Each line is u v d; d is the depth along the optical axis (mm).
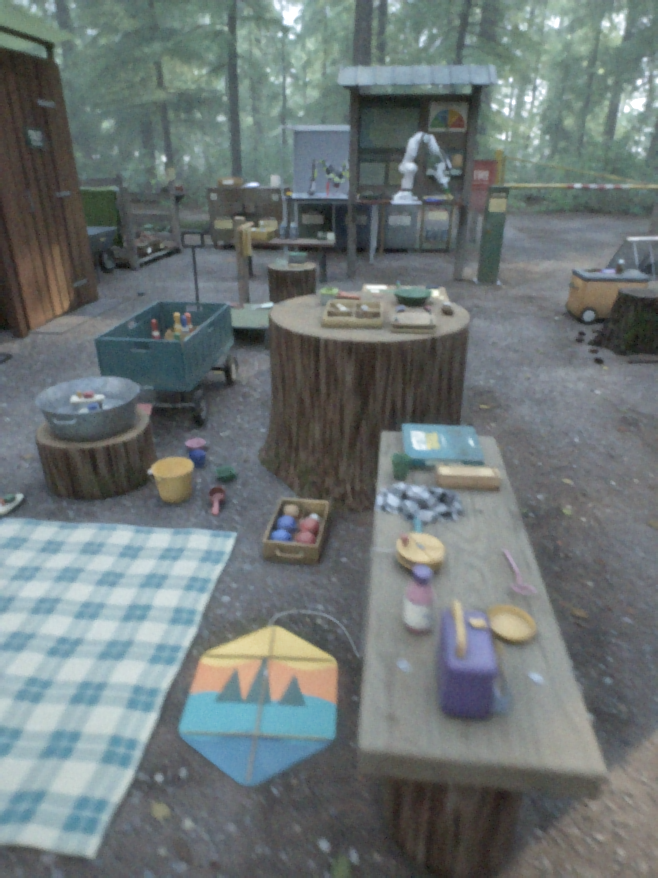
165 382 3060
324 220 9129
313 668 1702
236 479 2709
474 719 1044
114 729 1517
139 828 1298
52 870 1222
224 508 2491
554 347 4639
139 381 3075
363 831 1297
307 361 2334
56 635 1814
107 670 1691
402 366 2257
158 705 1582
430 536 1458
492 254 6826
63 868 1227
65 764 1429
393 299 2849
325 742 1488
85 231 5752
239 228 5071
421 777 1007
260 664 1713
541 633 1234
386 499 1683
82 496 2528
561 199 16727
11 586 2020
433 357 2305
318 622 1879
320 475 2491
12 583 2034
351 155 6685
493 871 1209
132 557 2169
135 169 19113
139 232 8724
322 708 1579
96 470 2482
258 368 4154
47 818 1311
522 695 1091
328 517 2366
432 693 1095
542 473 2774
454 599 1328
